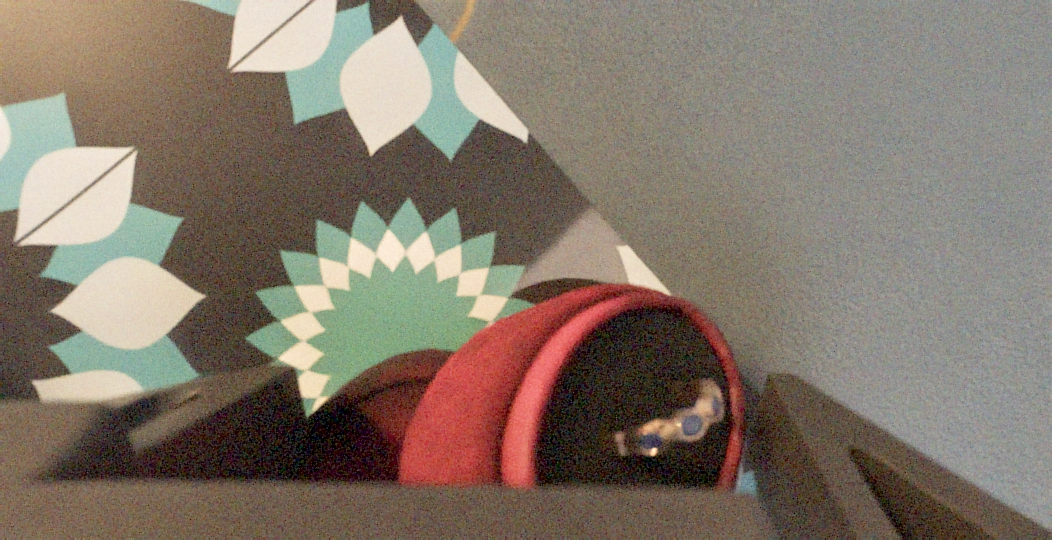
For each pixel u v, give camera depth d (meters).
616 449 0.088
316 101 0.131
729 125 0.138
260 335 0.131
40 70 0.127
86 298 0.129
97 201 0.128
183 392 0.087
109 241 0.129
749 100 0.138
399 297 0.133
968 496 0.082
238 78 0.130
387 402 0.111
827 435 0.091
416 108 0.132
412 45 0.132
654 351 0.102
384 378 0.111
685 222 0.138
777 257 0.139
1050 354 0.143
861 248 0.140
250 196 0.130
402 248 0.133
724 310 0.138
